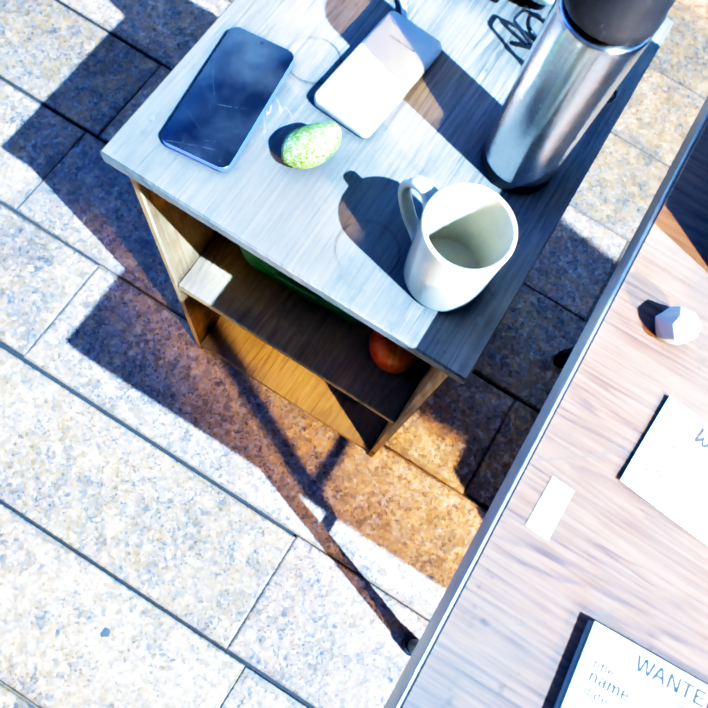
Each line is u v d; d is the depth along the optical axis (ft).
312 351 2.963
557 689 1.350
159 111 2.058
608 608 1.406
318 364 2.950
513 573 1.404
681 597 1.430
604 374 1.553
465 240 1.990
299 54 2.173
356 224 2.027
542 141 1.848
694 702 1.345
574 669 1.348
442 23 2.273
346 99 2.084
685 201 1.711
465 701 1.325
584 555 1.431
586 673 1.337
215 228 2.003
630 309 1.607
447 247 2.014
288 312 3.001
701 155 1.757
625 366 1.564
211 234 3.013
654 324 1.603
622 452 1.505
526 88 1.752
